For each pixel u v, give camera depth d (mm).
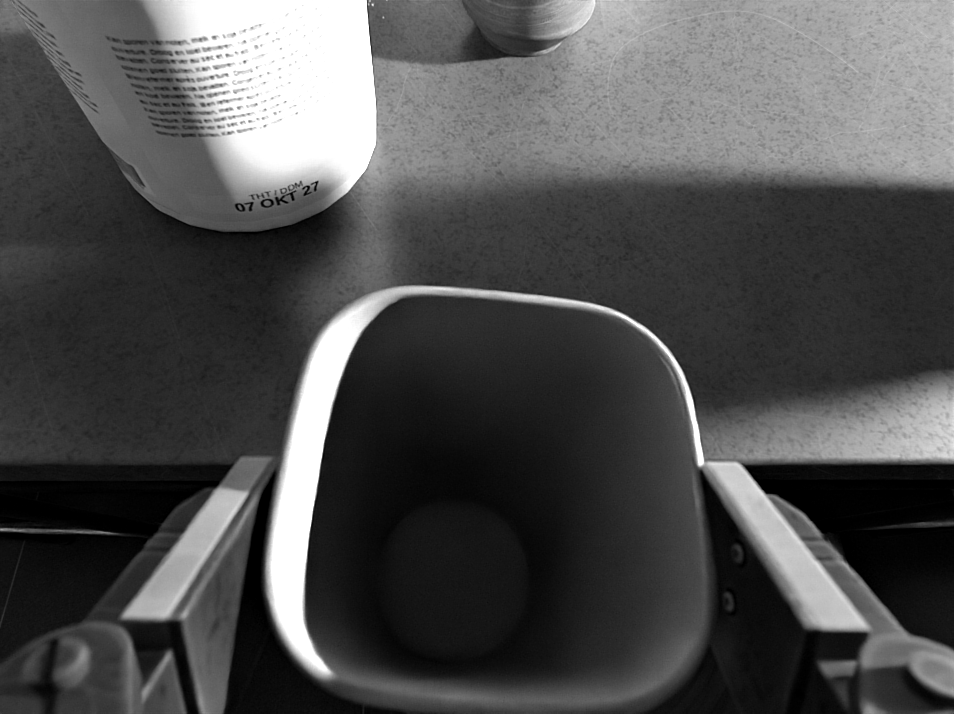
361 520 146
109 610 70
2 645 993
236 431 237
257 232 278
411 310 107
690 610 86
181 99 203
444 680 100
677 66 346
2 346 246
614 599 113
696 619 83
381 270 273
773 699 69
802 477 269
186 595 66
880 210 309
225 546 74
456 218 289
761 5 375
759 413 256
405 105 318
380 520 166
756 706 73
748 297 281
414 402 134
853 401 261
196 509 88
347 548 132
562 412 132
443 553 177
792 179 314
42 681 53
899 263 295
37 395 238
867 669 56
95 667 56
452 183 298
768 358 267
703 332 271
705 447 247
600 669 97
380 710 990
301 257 274
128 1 172
